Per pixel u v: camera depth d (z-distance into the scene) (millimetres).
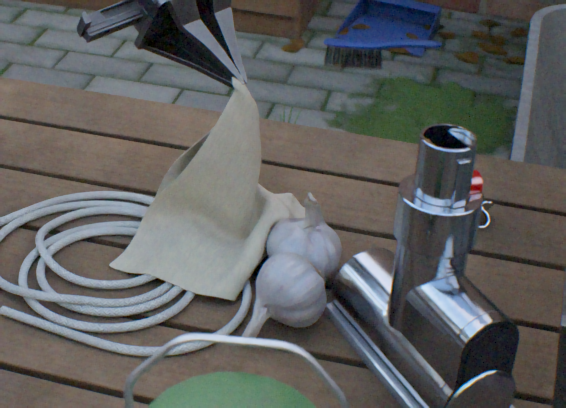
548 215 980
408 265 763
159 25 882
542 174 1040
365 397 789
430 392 750
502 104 2773
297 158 1071
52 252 938
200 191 917
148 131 1118
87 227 967
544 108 1580
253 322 836
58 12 3285
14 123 1136
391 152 1078
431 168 729
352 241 953
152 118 1141
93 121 1137
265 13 3100
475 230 745
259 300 840
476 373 730
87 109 1159
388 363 799
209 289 884
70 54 3038
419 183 742
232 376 568
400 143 1092
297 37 3085
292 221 898
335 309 862
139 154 1081
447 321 734
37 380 812
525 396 788
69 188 1031
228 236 945
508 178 1035
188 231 931
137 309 872
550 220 974
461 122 2686
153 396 796
